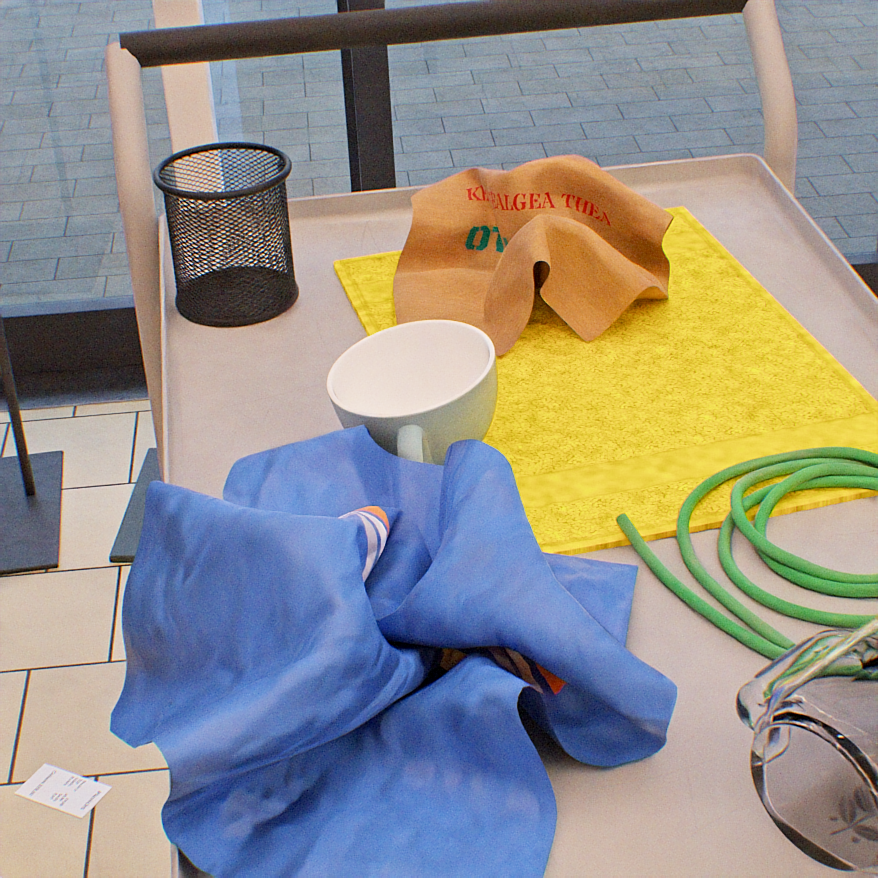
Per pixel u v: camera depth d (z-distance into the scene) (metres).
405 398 1.008
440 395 1.007
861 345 1.083
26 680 2.250
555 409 1.024
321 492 0.910
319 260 1.227
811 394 1.025
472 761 0.748
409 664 0.765
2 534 2.532
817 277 1.167
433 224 1.171
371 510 0.816
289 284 1.158
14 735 2.157
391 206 1.285
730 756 0.766
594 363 1.070
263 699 0.692
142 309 1.278
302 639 0.730
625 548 0.906
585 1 1.289
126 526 2.528
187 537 0.765
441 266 1.188
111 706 2.197
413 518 0.891
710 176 1.310
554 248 1.086
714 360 1.066
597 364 1.069
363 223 1.278
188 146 2.360
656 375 1.054
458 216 1.177
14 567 2.458
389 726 0.764
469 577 0.753
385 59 2.653
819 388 1.031
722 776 0.755
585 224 1.143
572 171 1.123
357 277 1.190
